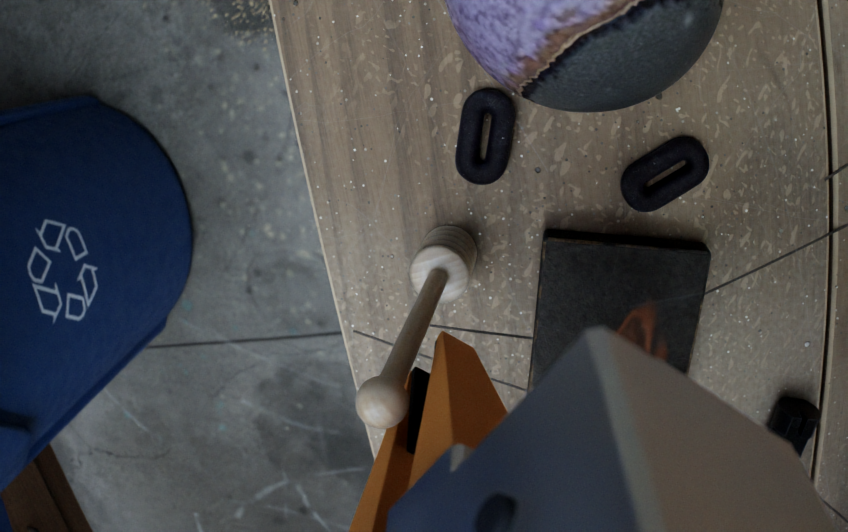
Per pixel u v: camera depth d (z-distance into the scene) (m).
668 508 0.054
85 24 1.127
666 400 0.073
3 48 1.174
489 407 0.147
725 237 0.231
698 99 0.217
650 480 0.057
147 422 1.410
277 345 1.273
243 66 1.104
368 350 0.272
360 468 1.337
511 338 0.259
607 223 0.238
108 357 0.994
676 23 0.148
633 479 0.057
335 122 0.243
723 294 0.238
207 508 1.466
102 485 1.520
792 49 0.205
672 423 0.069
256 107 1.125
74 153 0.952
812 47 0.203
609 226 0.238
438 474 0.109
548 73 0.161
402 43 0.230
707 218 0.230
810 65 0.205
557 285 0.236
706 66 0.213
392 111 0.238
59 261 0.830
